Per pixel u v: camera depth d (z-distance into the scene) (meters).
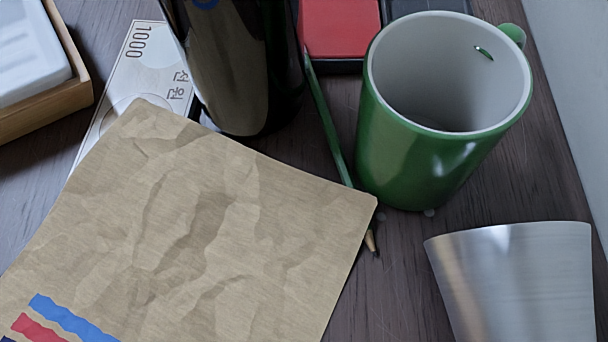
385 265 0.252
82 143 0.285
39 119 0.289
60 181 0.283
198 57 0.218
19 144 0.297
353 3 0.335
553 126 0.294
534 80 0.313
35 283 0.250
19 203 0.276
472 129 0.257
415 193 0.237
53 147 0.296
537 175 0.277
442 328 0.235
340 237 0.256
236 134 0.281
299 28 0.229
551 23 0.311
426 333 0.234
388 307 0.241
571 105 0.288
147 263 0.254
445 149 0.189
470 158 0.201
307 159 0.286
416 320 0.237
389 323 0.237
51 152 0.294
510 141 0.289
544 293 0.176
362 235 0.254
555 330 0.174
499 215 0.265
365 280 0.248
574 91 0.284
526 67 0.198
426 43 0.233
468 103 0.253
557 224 0.181
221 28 0.195
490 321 0.184
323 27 0.324
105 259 0.255
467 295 0.192
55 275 0.252
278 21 0.205
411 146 0.196
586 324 0.179
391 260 0.253
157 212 0.263
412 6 0.347
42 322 0.240
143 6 0.359
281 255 0.255
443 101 0.269
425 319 0.237
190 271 0.251
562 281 0.177
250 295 0.244
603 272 0.247
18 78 0.293
